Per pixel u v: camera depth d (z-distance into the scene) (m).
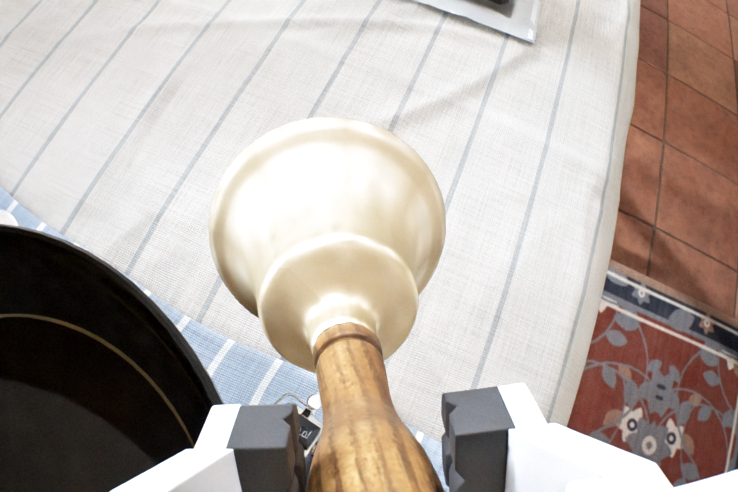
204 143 0.457
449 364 0.402
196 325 0.390
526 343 0.415
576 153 0.490
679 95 1.350
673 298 1.093
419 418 0.385
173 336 0.291
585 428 0.969
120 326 0.354
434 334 0.411
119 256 0.411
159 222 0.423
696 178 1.240
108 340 0.366
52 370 0.355
